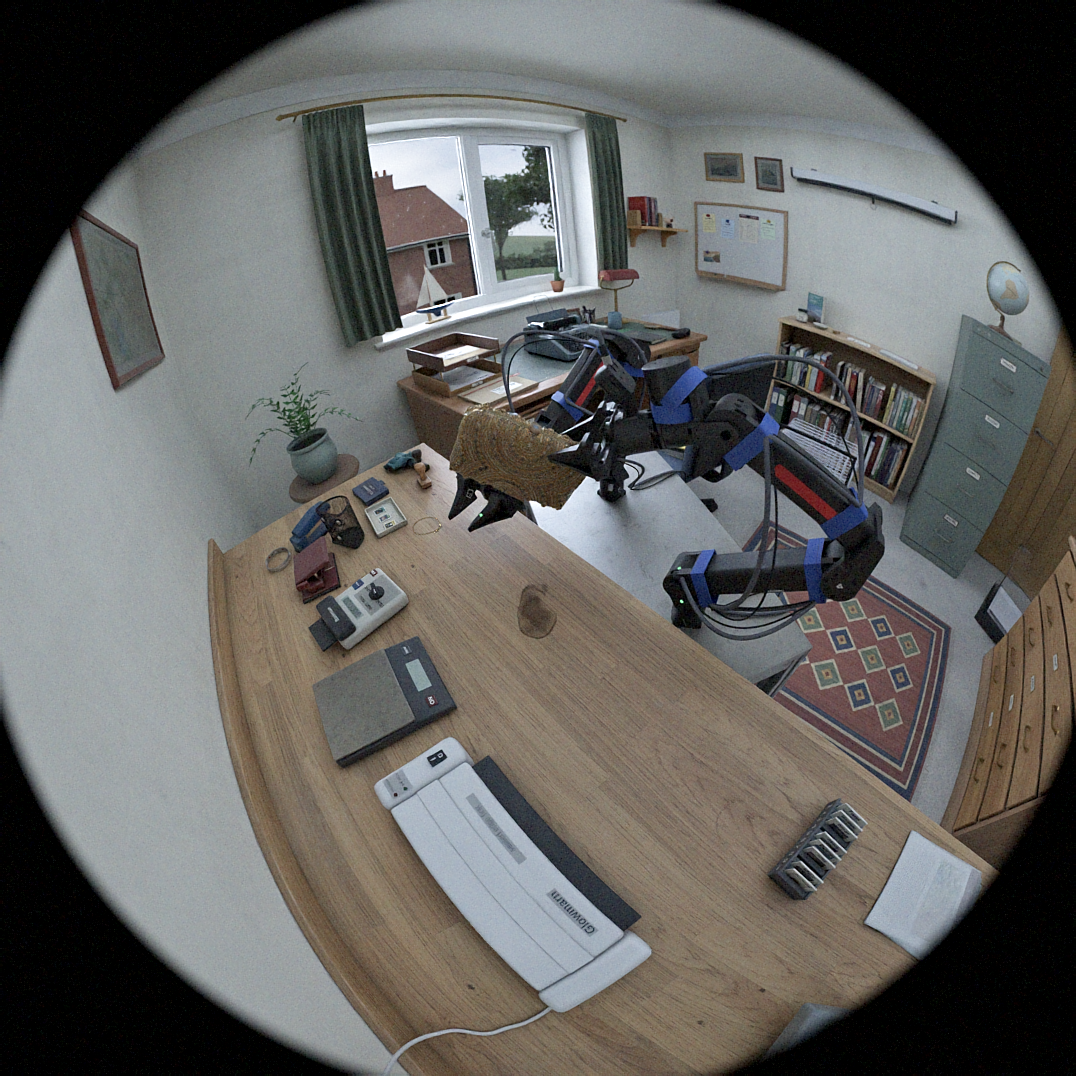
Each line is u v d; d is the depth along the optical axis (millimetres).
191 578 623
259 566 815
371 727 489
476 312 1782
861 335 1686
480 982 245
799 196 1408
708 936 264
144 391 614
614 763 460
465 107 1043
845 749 970
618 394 468
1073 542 427
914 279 1153
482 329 1869
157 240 633
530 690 553
